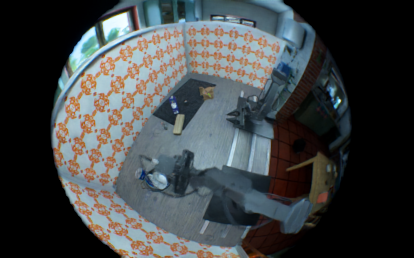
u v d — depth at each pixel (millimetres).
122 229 129
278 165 1150
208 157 604
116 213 216
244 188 164
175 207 435
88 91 193
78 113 159
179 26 554
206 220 376
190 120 750
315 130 1270
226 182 179
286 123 1561
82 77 116
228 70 973
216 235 316
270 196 913
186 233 329
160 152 624
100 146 347
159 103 869
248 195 145
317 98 830
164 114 792
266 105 420
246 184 177
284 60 1047
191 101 859
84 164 201
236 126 686
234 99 872
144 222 312
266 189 437
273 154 1257
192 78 1083
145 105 695
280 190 924
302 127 1493
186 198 470
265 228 600
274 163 1178
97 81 229
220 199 442
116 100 412
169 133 700
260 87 970
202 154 615
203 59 952
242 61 803
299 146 1035
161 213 403
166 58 686
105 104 339
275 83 379
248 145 634
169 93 944
